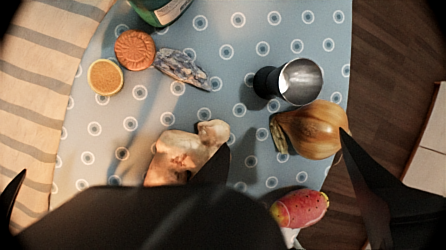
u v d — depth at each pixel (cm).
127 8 22.2
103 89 22.1
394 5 115.4
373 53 119.8
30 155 55.0
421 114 134.0
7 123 52.4
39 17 48.3
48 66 51.4
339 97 27.6
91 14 49.6
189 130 25.9
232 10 23.7
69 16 49.6
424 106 133.1
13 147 54.0
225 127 23.1
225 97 25.6
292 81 22.7
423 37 122.5
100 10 50.3
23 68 50.3
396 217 6.7
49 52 50.7
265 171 28.4
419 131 136.7
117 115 24.4
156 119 25.1
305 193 26.1
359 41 117.1
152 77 24.1
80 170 25.1
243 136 27.0
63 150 24.3
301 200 25.1
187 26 23.4
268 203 29.5
